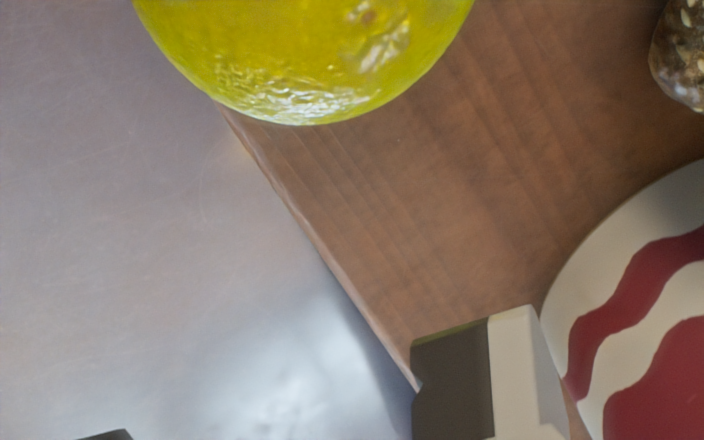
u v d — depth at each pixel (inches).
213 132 70.11
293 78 9.16
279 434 94.85
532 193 16.42
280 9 8.78
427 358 6.43
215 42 9.12
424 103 14.45
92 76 64.23
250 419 91.97
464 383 6.25
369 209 15.44
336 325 87.51
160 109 67.48
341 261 15.97
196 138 69.96
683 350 16.48
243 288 80.88
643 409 16.85
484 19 13.84
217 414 89.96
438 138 14.97
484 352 6.29
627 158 16.63
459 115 14.81
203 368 85.43
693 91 14.54
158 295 78.32
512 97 14.93
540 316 18.61
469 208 16.16
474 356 6.31
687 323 16.51
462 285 17.34
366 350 91.07
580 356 17.79
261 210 76.18
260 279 80.86
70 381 81.20
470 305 17.76
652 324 16.79
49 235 71.17
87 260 73.75
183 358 83.83
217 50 9.16
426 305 17.36
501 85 14.71
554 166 16.18
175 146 69.82
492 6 13.74
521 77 14.73
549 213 16.88
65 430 84.74
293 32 8.88
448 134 14.98
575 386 18.14
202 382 86.54
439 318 17.71
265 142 13.96
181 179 71.82
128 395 84.52
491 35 14.05
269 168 14.30
